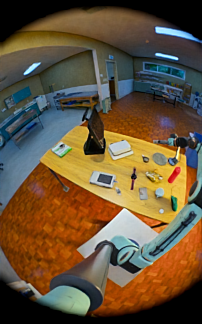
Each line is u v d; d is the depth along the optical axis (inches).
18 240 36.95
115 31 39.04
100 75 105.89
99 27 31.15
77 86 144.66
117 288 19.41
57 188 65.12
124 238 13.47
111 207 53.64
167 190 26.05
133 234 18.91
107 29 35.29
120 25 26.60
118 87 161.56
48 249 36.79
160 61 134.78
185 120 113.56
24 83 128.44
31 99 167.15
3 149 122.69
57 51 59.81
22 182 70.79
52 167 37.69
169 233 5.66
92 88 137.00
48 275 23.74
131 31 35.36
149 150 37.77
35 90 163.44
